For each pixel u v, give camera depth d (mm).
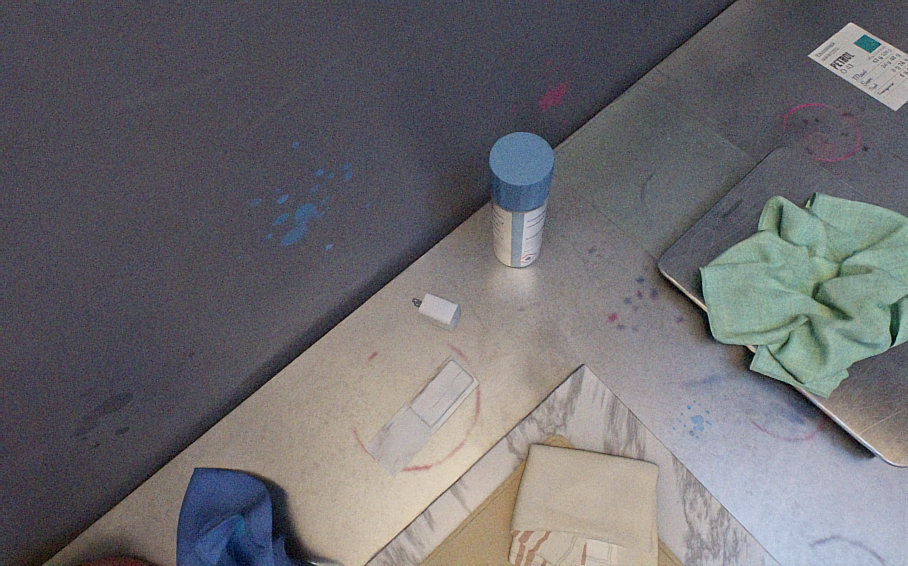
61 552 551
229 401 599
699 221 615
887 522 505
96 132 275
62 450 449
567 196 681
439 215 637
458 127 523
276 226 435
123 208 320
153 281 381
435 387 578
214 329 477
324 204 459
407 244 632
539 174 463
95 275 341
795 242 580
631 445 528
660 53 765
